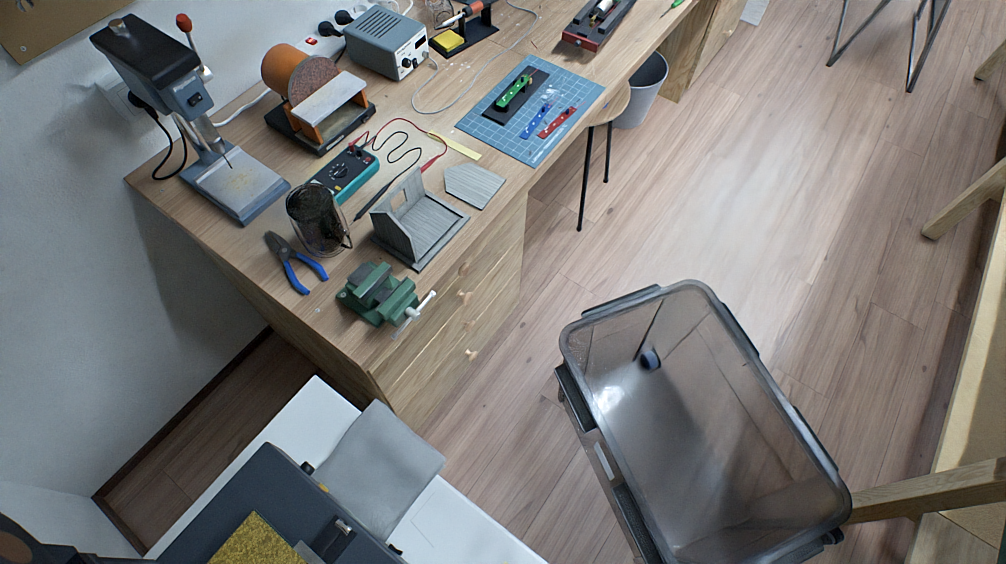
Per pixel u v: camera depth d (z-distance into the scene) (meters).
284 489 0.731
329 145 1.057
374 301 0.870
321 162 1.060
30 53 0.797
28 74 0.821
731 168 2.108
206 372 1.571
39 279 1.006
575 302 1.791
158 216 1.158
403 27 1.150
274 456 0.754
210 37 1.043
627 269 1.860
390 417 0.853
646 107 2.126
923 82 2.393
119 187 1.048
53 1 0.787
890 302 1.793
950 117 2.273
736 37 2.552
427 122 1.120
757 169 2.106
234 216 0.969
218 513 0.714
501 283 1.411
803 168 2.110
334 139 1.060
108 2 0.850
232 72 1.125
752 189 2.052
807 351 1.699
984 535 1.106
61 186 0.953
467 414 1.592
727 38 2.391
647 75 2.191
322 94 1.027
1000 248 1.496
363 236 0.966
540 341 1.716
